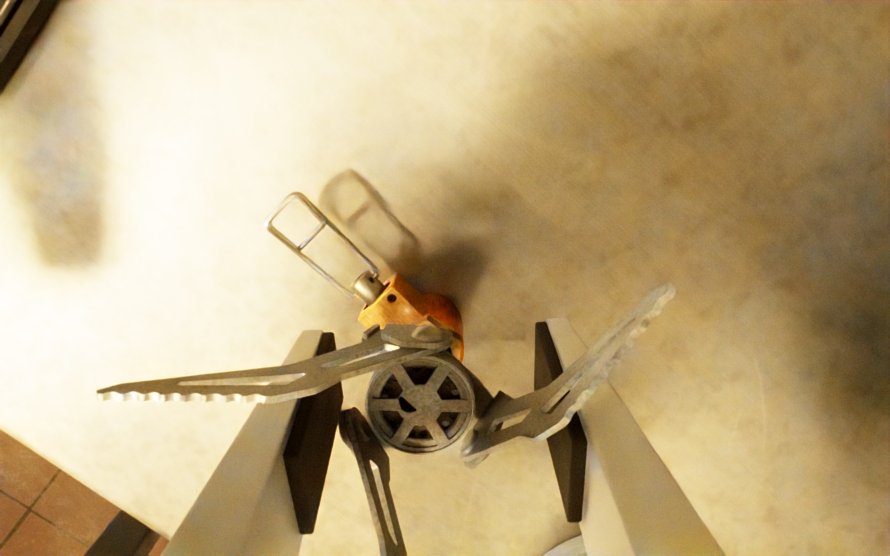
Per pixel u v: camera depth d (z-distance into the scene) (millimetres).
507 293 142
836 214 137
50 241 138
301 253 124
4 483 1192
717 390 149
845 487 156
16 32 123
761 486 156
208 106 130
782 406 150
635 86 129
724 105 130
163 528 160
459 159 133
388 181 135
